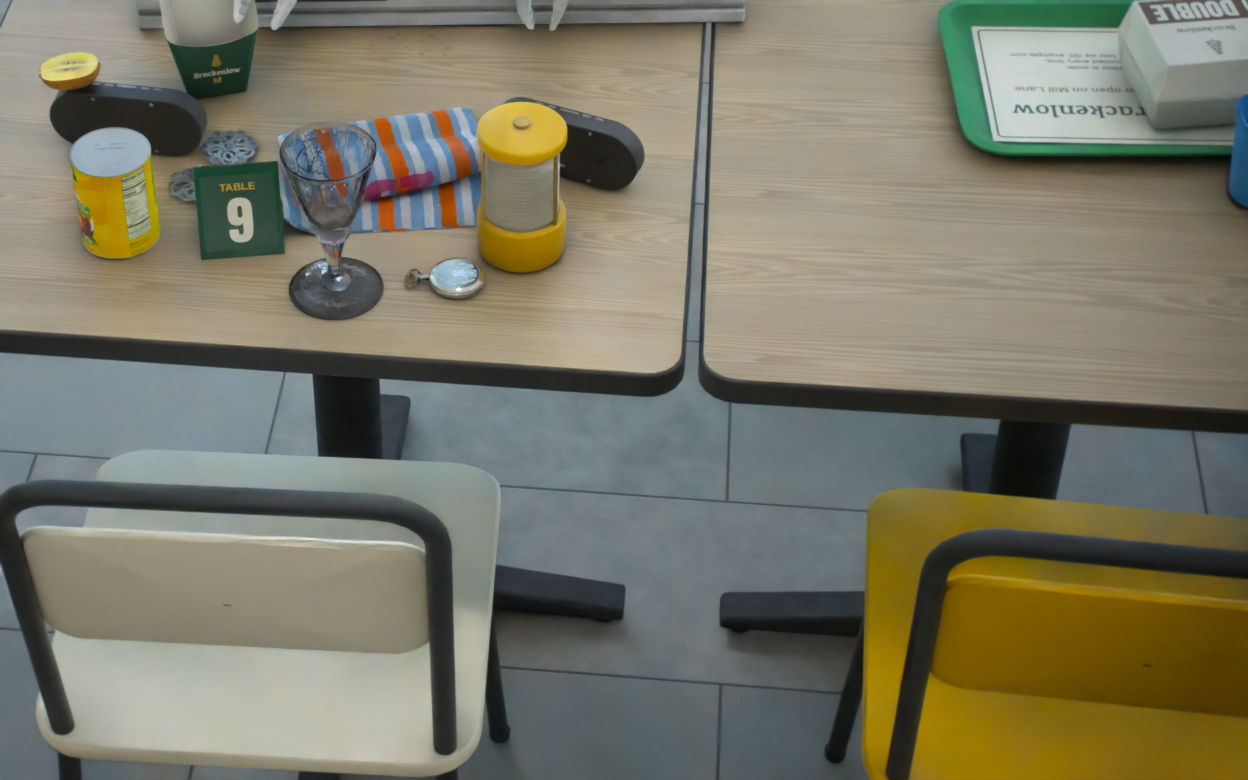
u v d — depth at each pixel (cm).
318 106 253.0
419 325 226.9
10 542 204.1
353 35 262.6
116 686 232.3
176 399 329.1
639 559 305.3
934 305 227.5
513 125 225.6
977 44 258.3
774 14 263.9
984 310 226.9
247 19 253.6
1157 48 243.6
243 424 325.1
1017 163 243.4
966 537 193.5
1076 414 218.2
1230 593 238.3
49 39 263.2
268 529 247.9
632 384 221.9
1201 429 217.7
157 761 226.7
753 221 237.4
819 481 314.9
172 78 257.3
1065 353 222.2
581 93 253.8
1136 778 221.7
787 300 228.5
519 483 315.8
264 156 246.8
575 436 322.1
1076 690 206.3
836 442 320.2
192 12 252.7
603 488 314.8
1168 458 316.7
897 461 317.4
